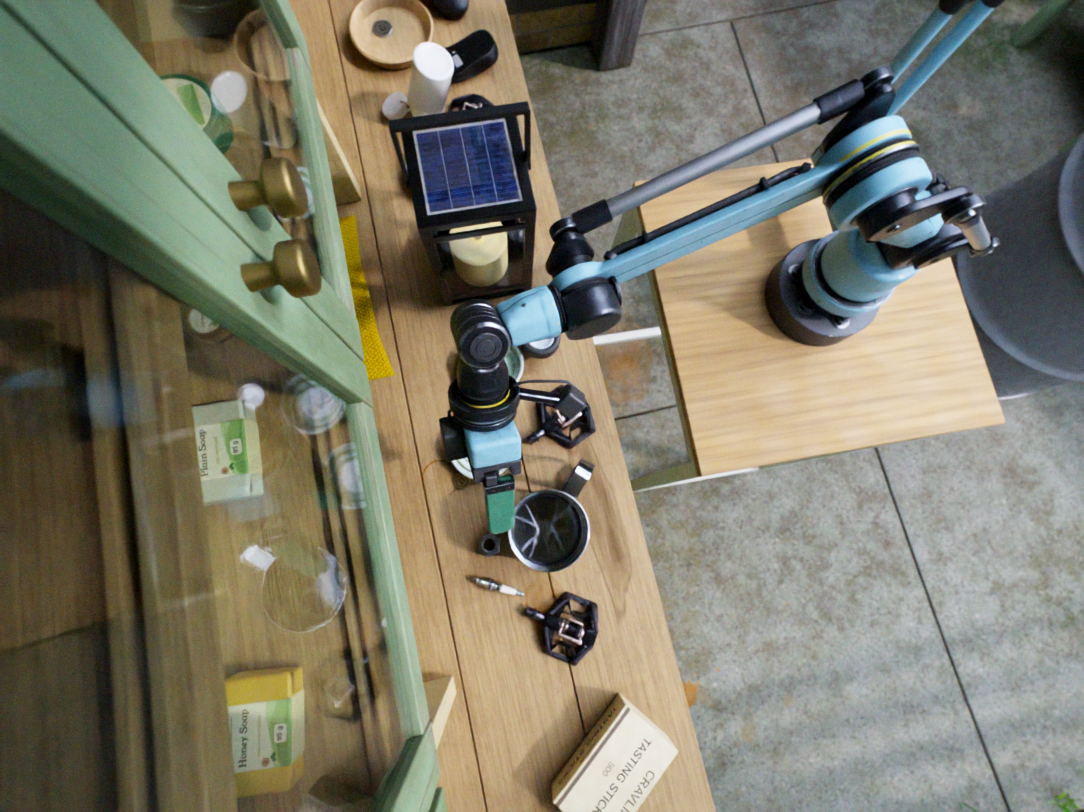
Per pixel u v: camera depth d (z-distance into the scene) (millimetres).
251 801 417
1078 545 1663
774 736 1519
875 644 1579
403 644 434
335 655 439
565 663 728
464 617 733
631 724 671
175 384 232
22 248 231
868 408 780
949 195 393
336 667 437
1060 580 1641
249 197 279
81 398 221
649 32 1938
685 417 775
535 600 742
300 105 520
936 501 1667
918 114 1925
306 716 429
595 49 1867
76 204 173
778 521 1632
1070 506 1685
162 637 196
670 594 1577
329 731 428
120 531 204
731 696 1533
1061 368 1439
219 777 205
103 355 216
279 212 282
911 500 1664
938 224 541
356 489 469
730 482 1647
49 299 228
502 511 542
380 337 800
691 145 1859
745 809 1481
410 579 739
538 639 732
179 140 237
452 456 524
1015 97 1954
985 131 1923
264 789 396
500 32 908
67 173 163
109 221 184
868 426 775
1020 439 1718
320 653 438
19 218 234
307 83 532
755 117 1892
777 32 1962
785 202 436
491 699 715
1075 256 1217
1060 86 1969
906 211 393
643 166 1835
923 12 2004
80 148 171
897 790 1510
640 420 1670
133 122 204
